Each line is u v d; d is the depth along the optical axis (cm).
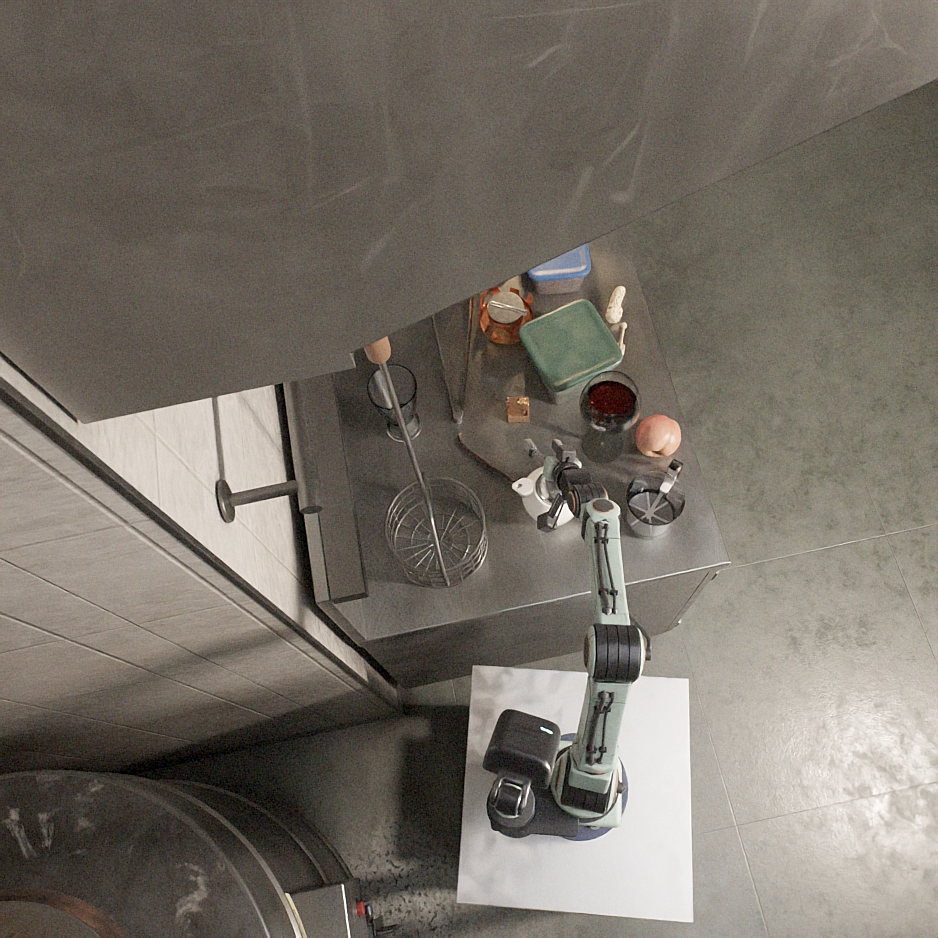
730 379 253.2
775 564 232.3
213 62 37.1
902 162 278.0
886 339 255.1
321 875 173.0
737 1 39.8
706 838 208.7
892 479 239.1
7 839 133.3
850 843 206.4
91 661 114.3
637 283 179.0
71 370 55.9
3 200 41.8
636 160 48.3
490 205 49.4
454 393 172.1
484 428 168.9
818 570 231.0
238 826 151.9
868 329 256.6
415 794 216.2
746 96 45.5
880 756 213.1
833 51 43.8
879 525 234.6
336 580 126.8
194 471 88.0
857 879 203.6
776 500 238.9
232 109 39.6
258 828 161.2
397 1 36.2
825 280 263.6
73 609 93.5
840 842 206.6
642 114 45.2
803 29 42.1
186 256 48.1
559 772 123.7
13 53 34.9
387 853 211.4
